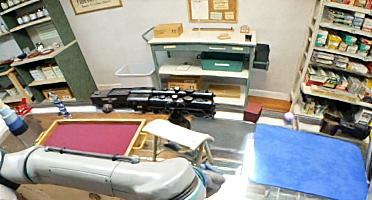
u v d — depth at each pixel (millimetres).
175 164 280
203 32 1632
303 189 592
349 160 616
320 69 1563
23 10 1756
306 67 1534
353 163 608
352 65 1325
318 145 668
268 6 1332
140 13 1711
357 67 1316
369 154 223
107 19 1831
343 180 583
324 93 1539
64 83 2534
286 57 1741
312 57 1430
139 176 276
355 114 1672
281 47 1663
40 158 325
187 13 1618
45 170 325
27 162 328
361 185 562
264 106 2182
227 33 1447
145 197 272
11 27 1839
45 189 1014
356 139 687
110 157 304
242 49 1469
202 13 1576
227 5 1436
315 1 1115
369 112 1501
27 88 2624
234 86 2135
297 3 1211
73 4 1683
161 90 823
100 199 872
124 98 879
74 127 895
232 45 1463
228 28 1610
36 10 1621
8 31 1985
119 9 1700
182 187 260
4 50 2386
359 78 1515
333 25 1116
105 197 836
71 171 308
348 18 1011
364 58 1219
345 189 566
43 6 1706
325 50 1339
